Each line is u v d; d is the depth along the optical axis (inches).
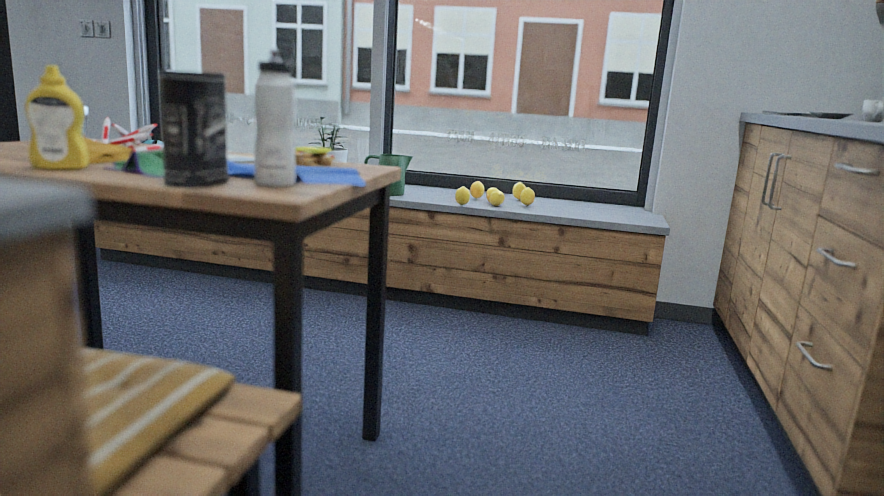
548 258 101.39
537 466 64.26
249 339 90.80
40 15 125.52
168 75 41.23
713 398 81.72
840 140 60.99
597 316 103.25
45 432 19.94
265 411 37.06
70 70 126.83
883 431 50.87
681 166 104.16
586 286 101.00
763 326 78.10
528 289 103.36
